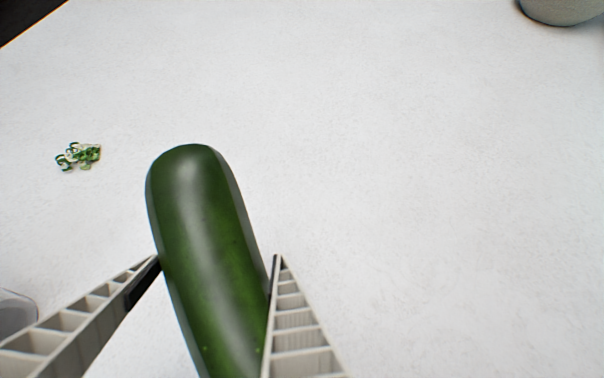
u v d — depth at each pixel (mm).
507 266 283
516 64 440
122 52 471
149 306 269
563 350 246
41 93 424
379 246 296
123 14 531
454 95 407
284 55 460
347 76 432
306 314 108
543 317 259
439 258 288
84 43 486
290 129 379
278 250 295
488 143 362
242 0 550
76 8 544
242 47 473
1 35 638
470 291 272
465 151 356
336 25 501
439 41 473
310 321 109
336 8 530
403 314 262
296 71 440
